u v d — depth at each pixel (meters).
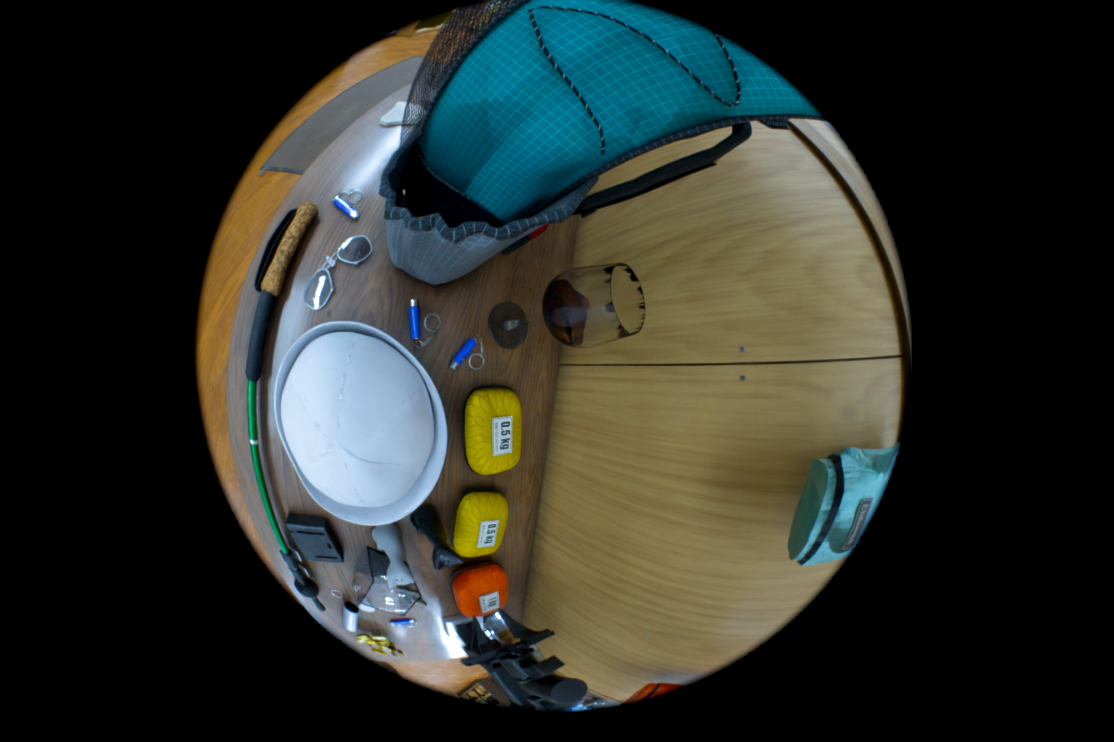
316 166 0.106
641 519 0.248
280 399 0.098
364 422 0.135
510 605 0.302
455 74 0.060
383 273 0.227
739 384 0.207
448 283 0.294
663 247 0.321
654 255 0.332
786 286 0.168
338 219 0.167
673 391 0.272
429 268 0.190
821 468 0.067
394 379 0.175
